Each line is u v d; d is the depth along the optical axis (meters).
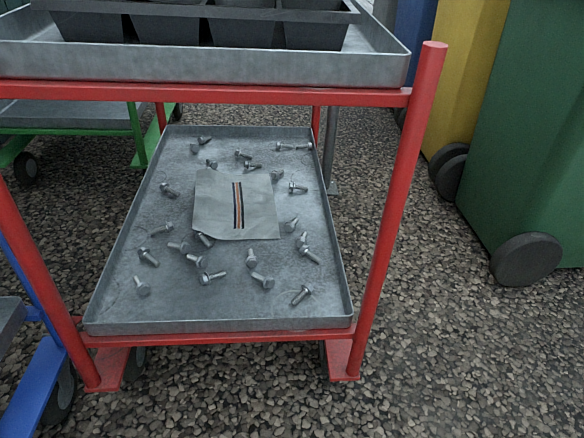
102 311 0.710
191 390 0.892
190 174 1.083
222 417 0.849
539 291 1.192
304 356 0.976
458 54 1.407
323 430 0.839
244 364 0.950
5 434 0.653
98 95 0.407
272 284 0.765
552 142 0.963
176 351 0.967
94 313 0.696
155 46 0.391
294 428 0.839
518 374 0.968
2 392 0.866
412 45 1.852
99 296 0.718
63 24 0.487
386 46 0.499
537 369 0.982
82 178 1.537
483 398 0.914
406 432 0.845
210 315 0.715
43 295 0.560
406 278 1.205
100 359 0.767
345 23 0.491
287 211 0.974
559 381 0.959
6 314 0.694
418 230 1.394
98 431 0.813
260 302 0.745
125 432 0.814
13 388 0.874
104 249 1.234
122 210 1.393
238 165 1.135
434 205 1.521
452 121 1.485
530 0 1.013
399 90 0.440
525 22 1.036
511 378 0.959
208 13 0.476
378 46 0.533
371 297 0.621
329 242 0.891
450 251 1.315
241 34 0.507
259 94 0.419
